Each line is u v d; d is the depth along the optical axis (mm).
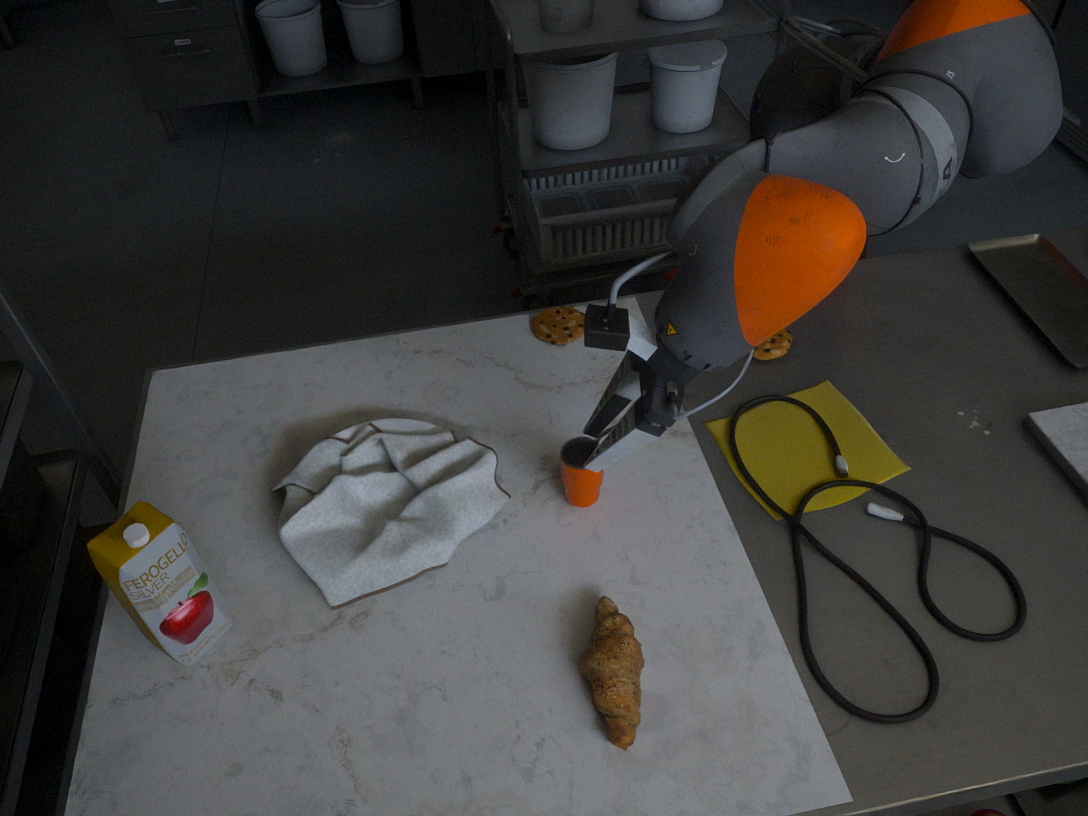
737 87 3789
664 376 868
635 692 845
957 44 846
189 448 1152
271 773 839
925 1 891
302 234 3127
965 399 1150
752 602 947
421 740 855
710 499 1050
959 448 1090
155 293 2915
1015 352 1210
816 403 1156
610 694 840
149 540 808
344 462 1068
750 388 1184
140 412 1207
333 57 3810
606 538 1017
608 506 1050
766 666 893
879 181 808
